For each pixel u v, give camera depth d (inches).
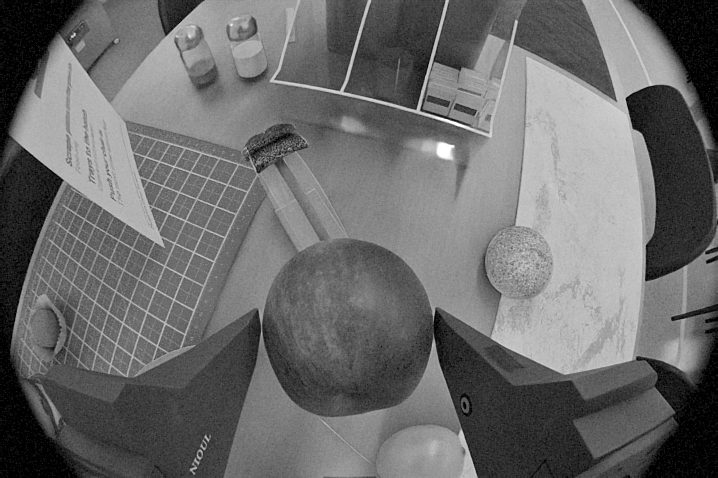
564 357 10.89
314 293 4.04
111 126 10.76
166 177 12.36
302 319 3.95
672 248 14.62
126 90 14.11
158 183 12.27
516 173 13.28
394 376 3.82
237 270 11.48
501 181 13.10
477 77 12.62
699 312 33.30
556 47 16.84
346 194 12.54
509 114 14.32
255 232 11.94
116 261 11.15
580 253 12.25
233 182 12.39
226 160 12.68
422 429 8.61
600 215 12.90
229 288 11.27
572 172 13.48
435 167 13.10
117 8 62.17
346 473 9.48
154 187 12.20
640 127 20.78
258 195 12.26
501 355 3.27
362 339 3.76
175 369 2.86
